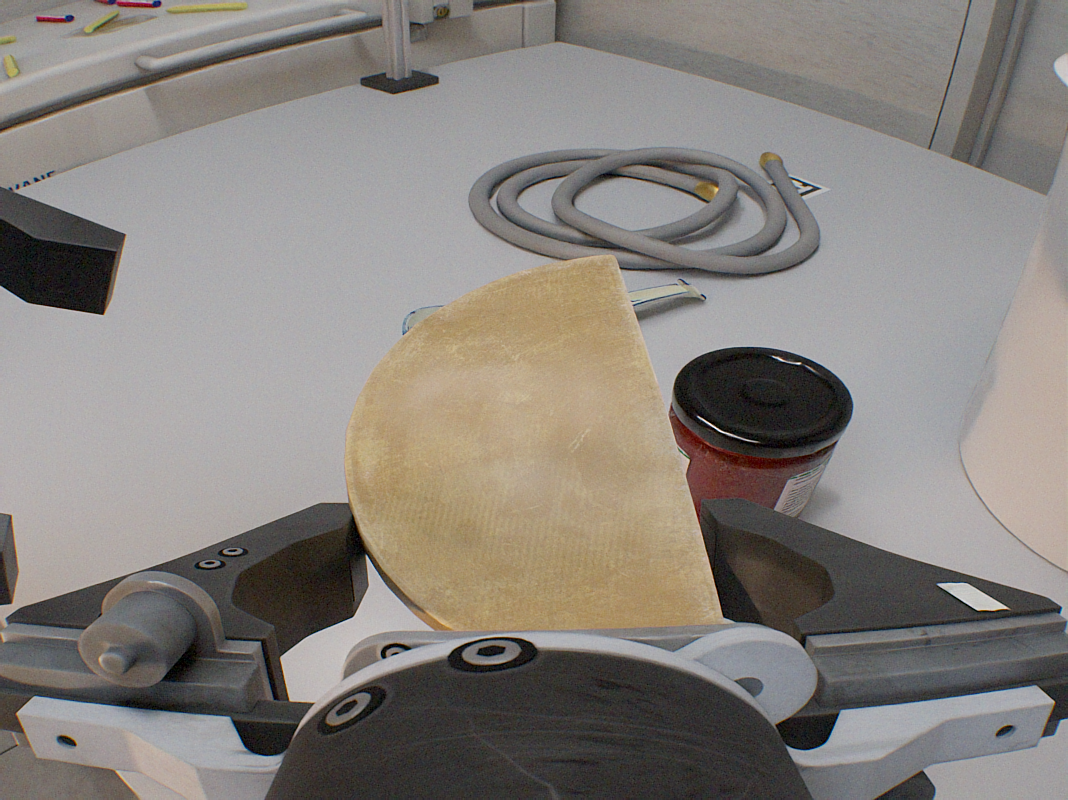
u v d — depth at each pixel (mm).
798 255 581
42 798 889
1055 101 894
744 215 645
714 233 621
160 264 583
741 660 89
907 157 763
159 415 460
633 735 66
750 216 644
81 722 95
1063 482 351
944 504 418
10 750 941
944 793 291
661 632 94
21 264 180
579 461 185
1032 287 349
